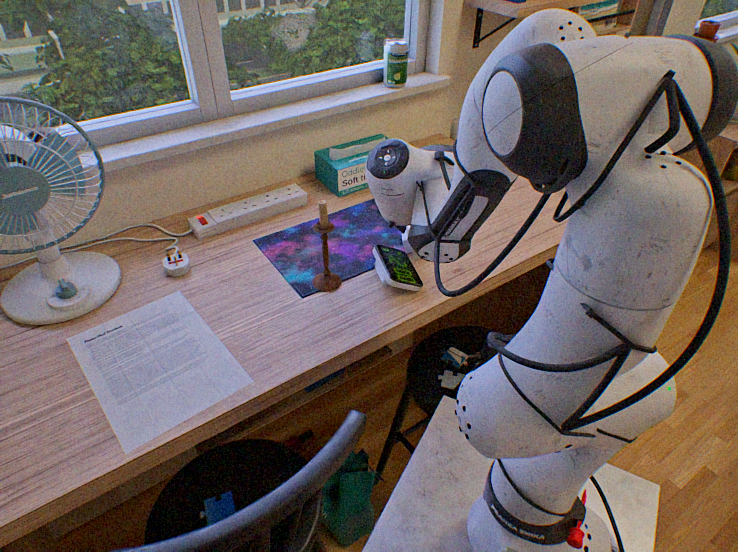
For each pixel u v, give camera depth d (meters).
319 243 1.171
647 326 0.453
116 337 0.941
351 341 0.940
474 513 0.805
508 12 1.333
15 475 0.734
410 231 0.813
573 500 0.666
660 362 0.587
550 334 0.504
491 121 0.440
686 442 2.011
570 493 0.639
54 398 0.836
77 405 0.826
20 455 0.758
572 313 0.472
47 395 0.841
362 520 1.671
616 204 0.407
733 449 1.990
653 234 0.399
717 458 1.960
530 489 0.643
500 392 0.543
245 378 0.871
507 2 1.354
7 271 1.085
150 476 1.695
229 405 0.828
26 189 0.825
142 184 1.180
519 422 0.533
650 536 0.811
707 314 0.416
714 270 2.850
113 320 0.975
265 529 0.762
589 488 0.871
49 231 0.954
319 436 2.009
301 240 1.180
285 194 1.281
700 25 2.279
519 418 0.533
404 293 1.045
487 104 0.444
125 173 1.146
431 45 1.502
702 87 0.426
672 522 1.769
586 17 1.716
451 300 1.043
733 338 2.449
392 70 1.407
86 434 0.785
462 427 0.578
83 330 0.955
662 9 1.916
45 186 0.841
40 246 0.923
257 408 0.860
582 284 0.451
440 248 0.785
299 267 1.102
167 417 0.810
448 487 0.868
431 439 0.939
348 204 1.309
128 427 0.795
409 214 0.905
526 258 1.141
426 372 1.443
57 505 0.716
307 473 0.782
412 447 1.606
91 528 1.656
